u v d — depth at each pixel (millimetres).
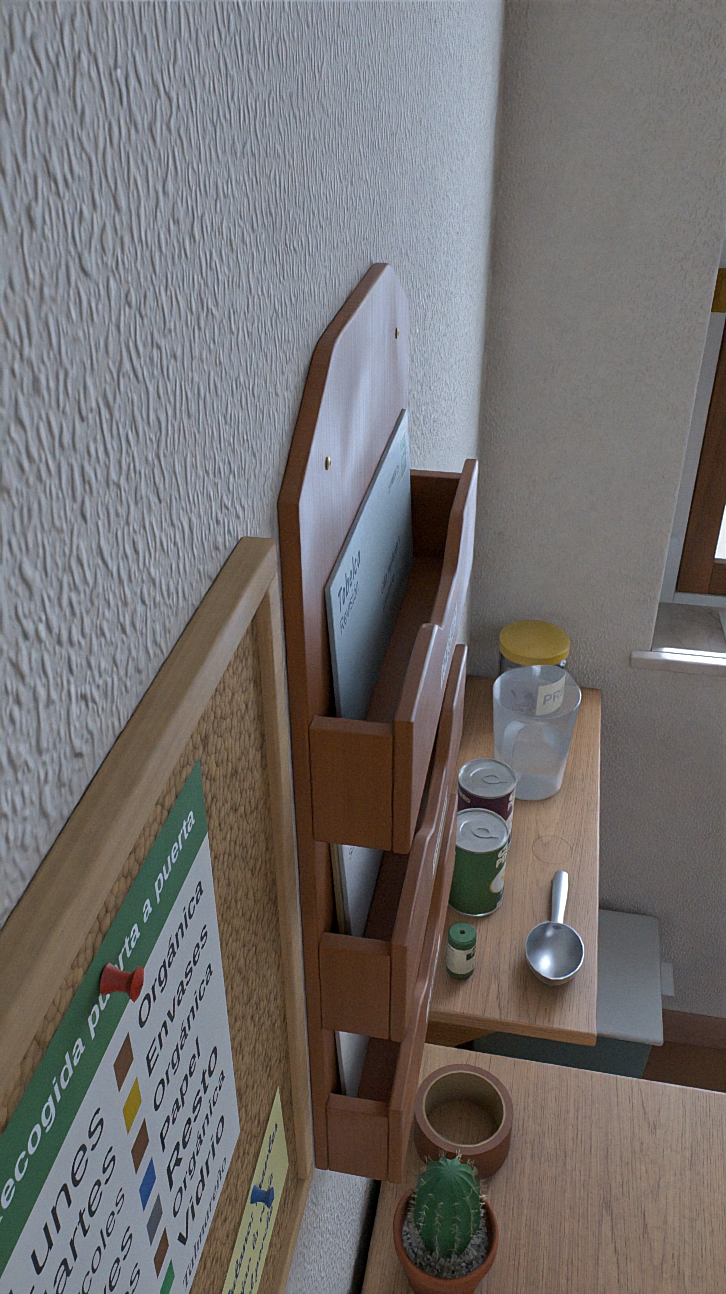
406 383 654
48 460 221
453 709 700
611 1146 1027
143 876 279
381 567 591
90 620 250
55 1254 246
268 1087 467
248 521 373
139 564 277
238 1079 410
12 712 217
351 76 460
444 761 686
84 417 236
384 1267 935
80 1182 257
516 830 1387
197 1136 357
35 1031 213
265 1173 473
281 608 434
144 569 281
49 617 229
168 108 265
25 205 201
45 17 202
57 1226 245
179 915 313
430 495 691
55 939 219
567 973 1183
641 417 1427
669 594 1734
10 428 204
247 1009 413
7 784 218
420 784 516
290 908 451
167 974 307
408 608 663
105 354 243
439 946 800
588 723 1573
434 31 679
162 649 300
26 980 210
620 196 1281
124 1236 293
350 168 477
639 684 1665
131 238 251
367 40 485
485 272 1259
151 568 286
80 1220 259
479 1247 890
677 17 1169
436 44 693
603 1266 934
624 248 1313
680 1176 1001
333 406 451
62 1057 238
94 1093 260
